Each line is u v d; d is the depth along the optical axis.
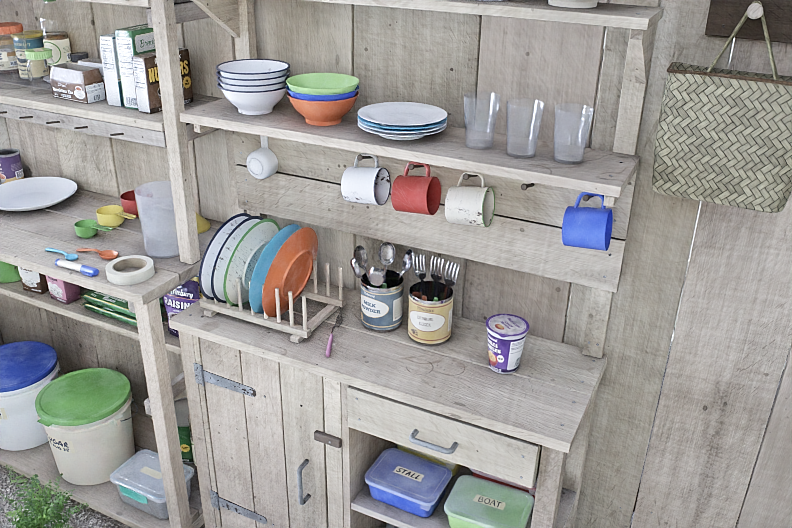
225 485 2.062
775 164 1.376
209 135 2.123
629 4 1.493
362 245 2.033
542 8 1.323
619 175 1.401
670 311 1.710
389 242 1.849
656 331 1.745
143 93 1.852
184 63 1.928
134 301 1.821
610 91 1.578
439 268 1.950
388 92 1.816
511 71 1.658
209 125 1.717
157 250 2.031
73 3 2.157
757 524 1.824
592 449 1.957
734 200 1.431
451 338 1.812
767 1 1.363
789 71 1.412
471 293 1.936
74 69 2.025
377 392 1.644
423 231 1.798
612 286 1.634
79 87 1.944
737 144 1.391
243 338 1.795
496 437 1.542
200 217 2.161
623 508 1.987
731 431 1.760
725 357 1.695
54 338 2.879
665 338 1.742
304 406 1.790
